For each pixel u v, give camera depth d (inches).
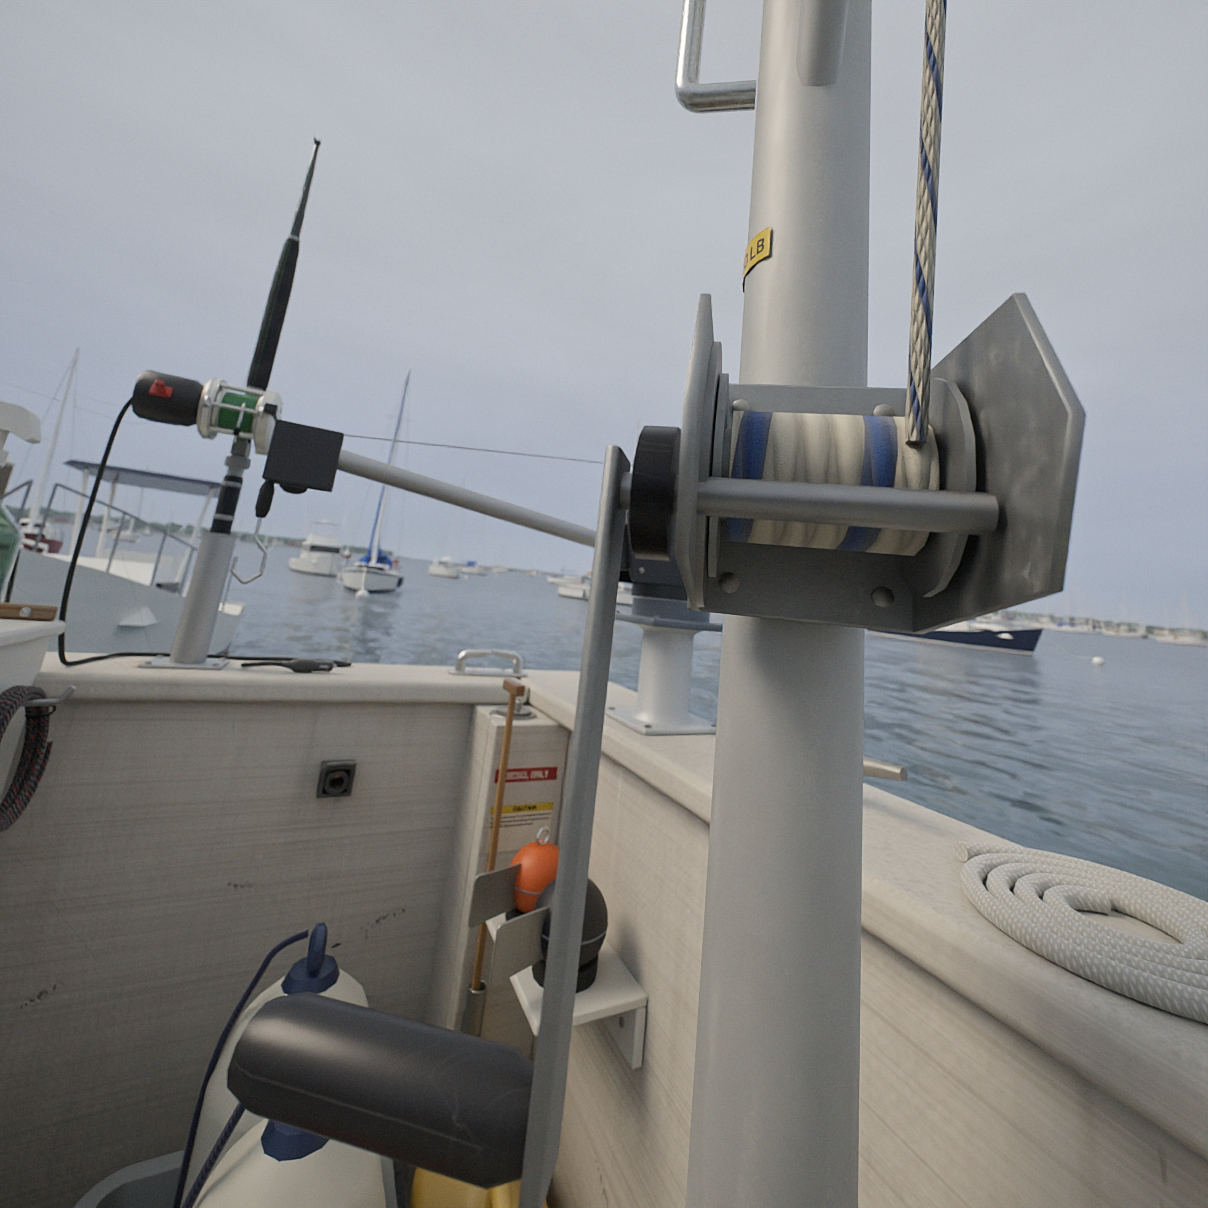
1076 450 5.56
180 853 32.99
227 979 33.21
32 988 29.46
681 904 24.59
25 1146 28.59
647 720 32.60
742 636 11.14
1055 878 16.00
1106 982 11.76
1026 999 12.18
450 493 29.48
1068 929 13.37
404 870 38.36
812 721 10.22
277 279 41.13
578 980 25.12
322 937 24.52
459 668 44.49
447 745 40.77
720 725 11.31
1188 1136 9.81
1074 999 11.60
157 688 32.64
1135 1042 10.63
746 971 9.59
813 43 13.01
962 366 8.32
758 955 9.57
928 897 15.12
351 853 37.04
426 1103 6.08
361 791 37.80
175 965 32.21
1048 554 5.77
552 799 36.90
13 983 29.17
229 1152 17.91
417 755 39.74
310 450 26.54
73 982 30.20
